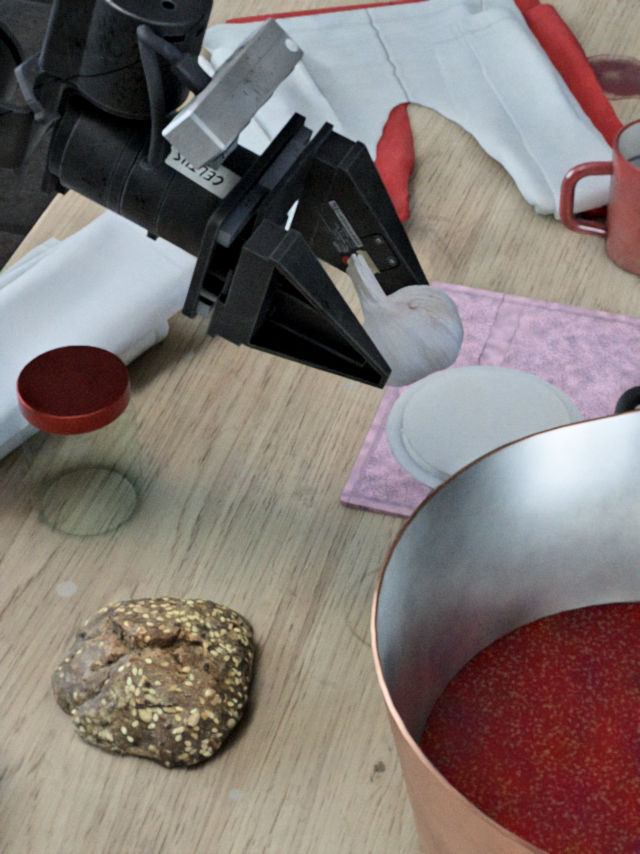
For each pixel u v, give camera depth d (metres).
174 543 1.148
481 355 1.272
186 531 1.155
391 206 0.954
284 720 1.043
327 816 0.994
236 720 1.030
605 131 1.461
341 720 1.043
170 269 1.242
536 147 1.428
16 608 1.109
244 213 0.899
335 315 0.905
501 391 1.173
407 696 0.972
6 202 2.737
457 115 1.496
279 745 1.030
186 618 1.048
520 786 0.981
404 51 1.569
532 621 1.066
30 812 0.999
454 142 1.474
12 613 1.106
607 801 0.973
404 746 0.861
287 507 1.170
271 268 0.884
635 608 1.073
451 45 1.559
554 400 1.166
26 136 0.923
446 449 1.133
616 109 1.507
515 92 1.493
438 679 1.020
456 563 1.001
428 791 0.855
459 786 0.981
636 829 0.960
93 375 1.109
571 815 0.967
